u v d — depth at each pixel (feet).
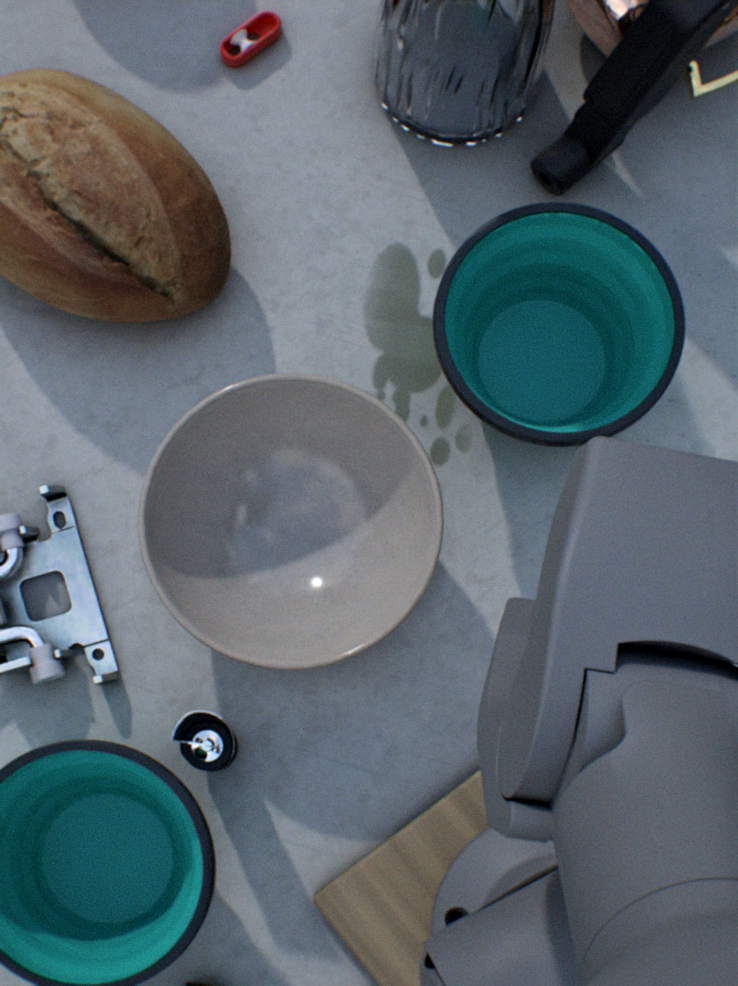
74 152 2.486
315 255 2.737
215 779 2.614
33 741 2.620
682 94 2.784
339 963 2.574
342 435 2.597
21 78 2.553
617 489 1.829
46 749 2.363
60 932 2.494
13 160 2.494
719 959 1.383
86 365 2.708
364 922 2.541
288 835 2.603
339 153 2.763
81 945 2.472
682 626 1.778
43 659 2.571
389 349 2.711
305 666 2.444
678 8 2.366
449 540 2.672
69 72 2.588
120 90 2.777
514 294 2.688
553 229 2.538
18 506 2.674
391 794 2.613
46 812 2.555
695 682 1.775
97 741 2.366
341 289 2.729
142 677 2.636
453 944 2.153
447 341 2.506
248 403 2.549
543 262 2.614
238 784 2.613
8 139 2.509
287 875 2.594
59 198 2.489
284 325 2.720
